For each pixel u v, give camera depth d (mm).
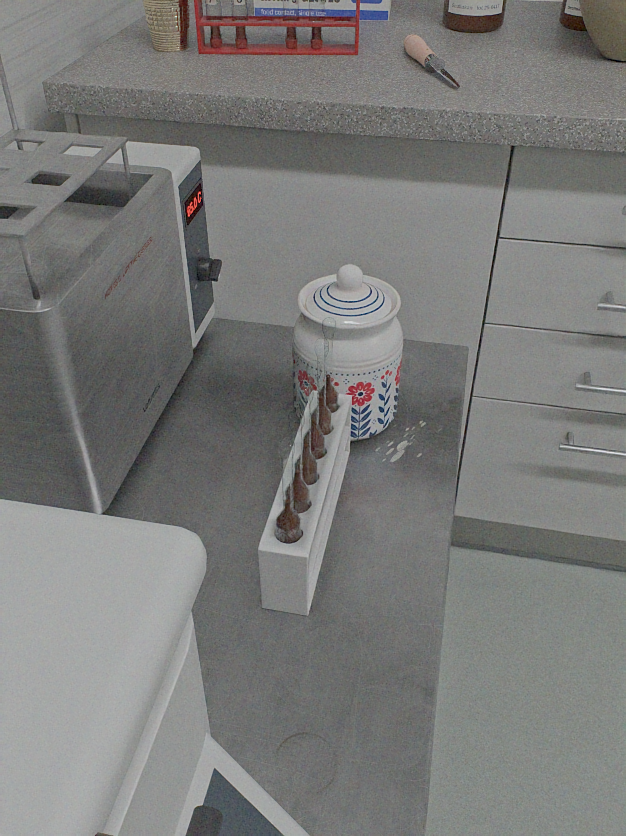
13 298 675
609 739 1304
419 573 784
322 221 1163
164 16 1154
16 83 1107
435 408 988
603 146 978
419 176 1090
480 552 1613
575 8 1254
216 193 1170
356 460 914
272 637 727
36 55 1147
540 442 1335
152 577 364
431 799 1228
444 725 1321
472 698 1360
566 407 1284
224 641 723
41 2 1144
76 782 293
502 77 1088
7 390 723
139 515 847
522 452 1357
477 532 1592
